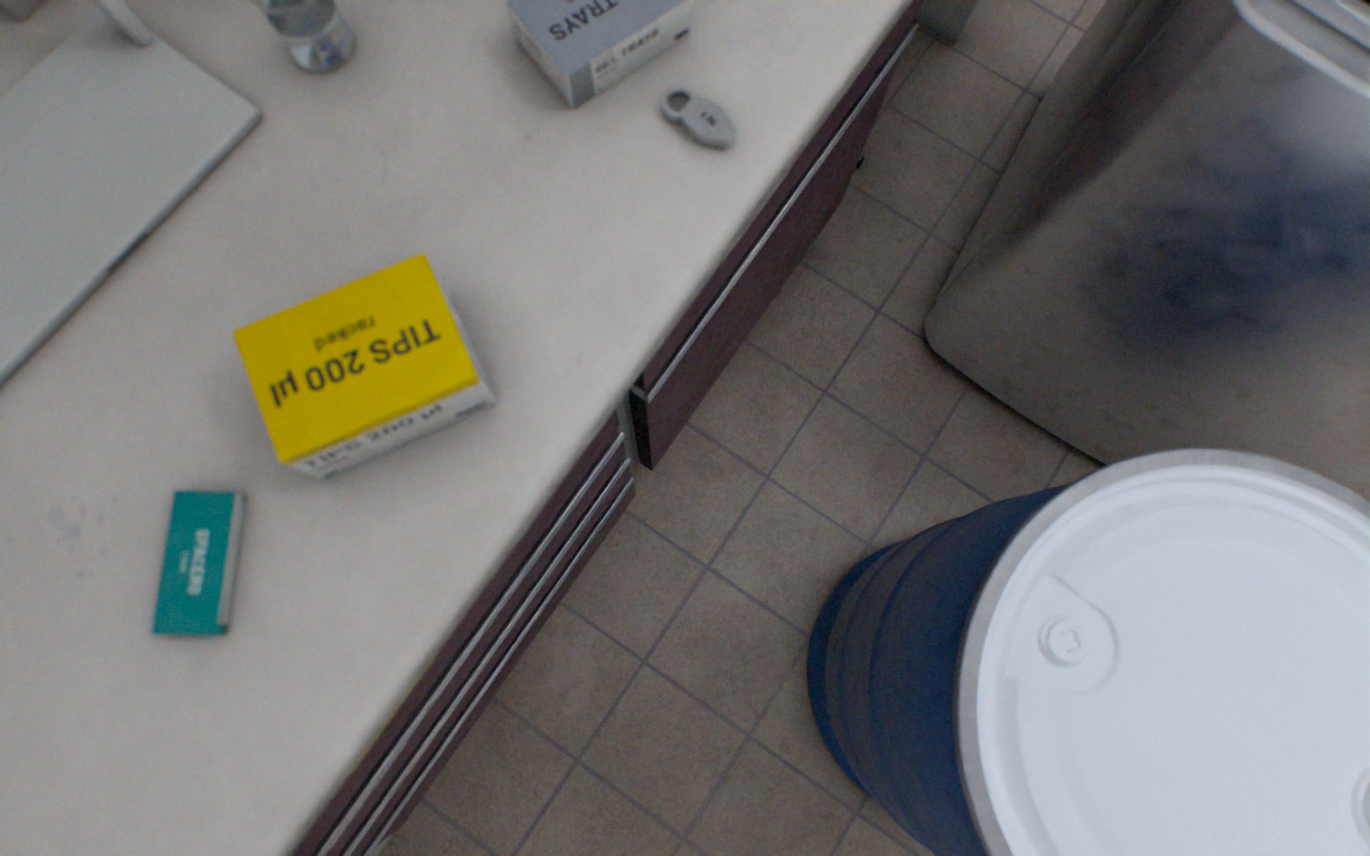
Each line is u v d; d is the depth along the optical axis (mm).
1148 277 988
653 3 601
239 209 602
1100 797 668
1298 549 719
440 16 642
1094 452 1437
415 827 1341
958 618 760
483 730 1376
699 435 1495
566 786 1359
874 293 1562
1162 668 691
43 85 608
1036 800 664
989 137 1641
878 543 1458
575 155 617
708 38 642
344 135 617
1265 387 1032
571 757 1371
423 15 642
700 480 1477
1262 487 734
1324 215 776
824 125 823
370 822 859
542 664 1402
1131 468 722
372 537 552
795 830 1351
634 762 1370
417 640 538
